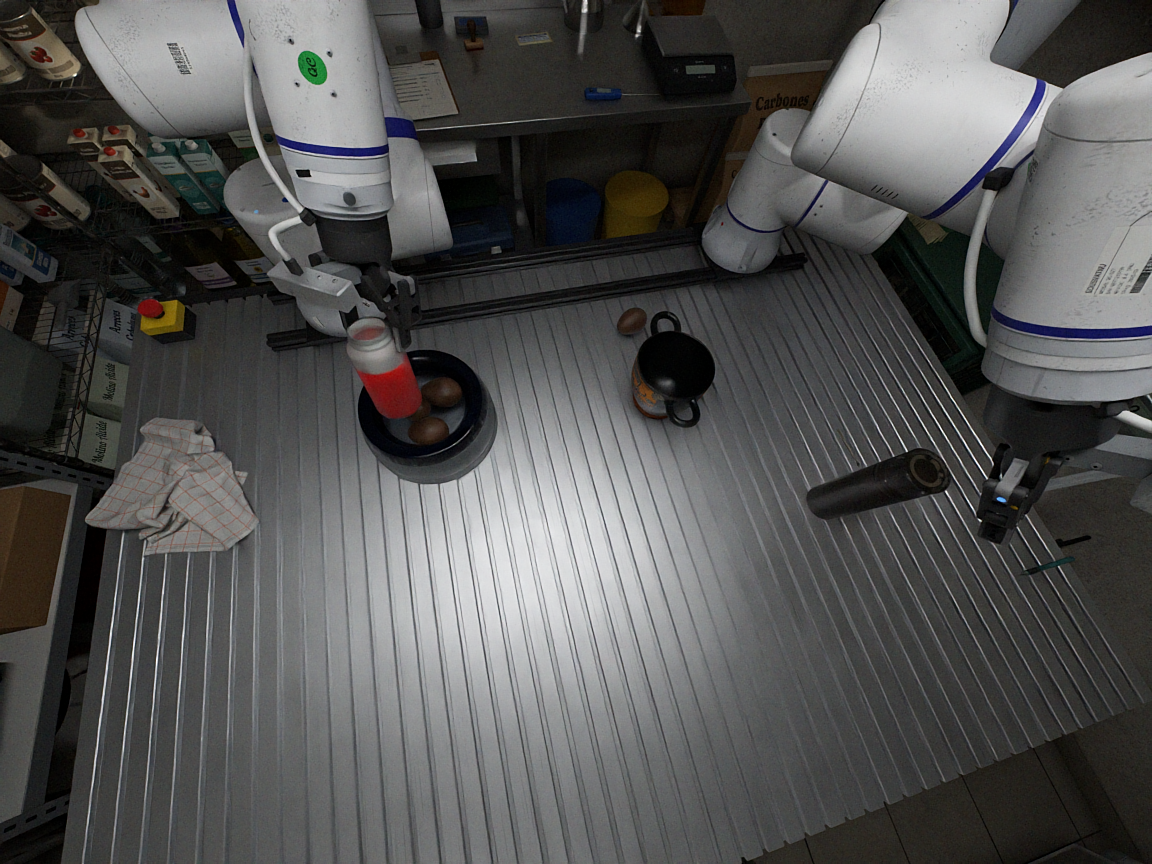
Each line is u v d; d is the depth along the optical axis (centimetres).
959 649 78.2
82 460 114.1
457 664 71.1
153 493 77.4
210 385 86.4
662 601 77.2
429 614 73.6
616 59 135.8
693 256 108.9
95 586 133.6
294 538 76.7
